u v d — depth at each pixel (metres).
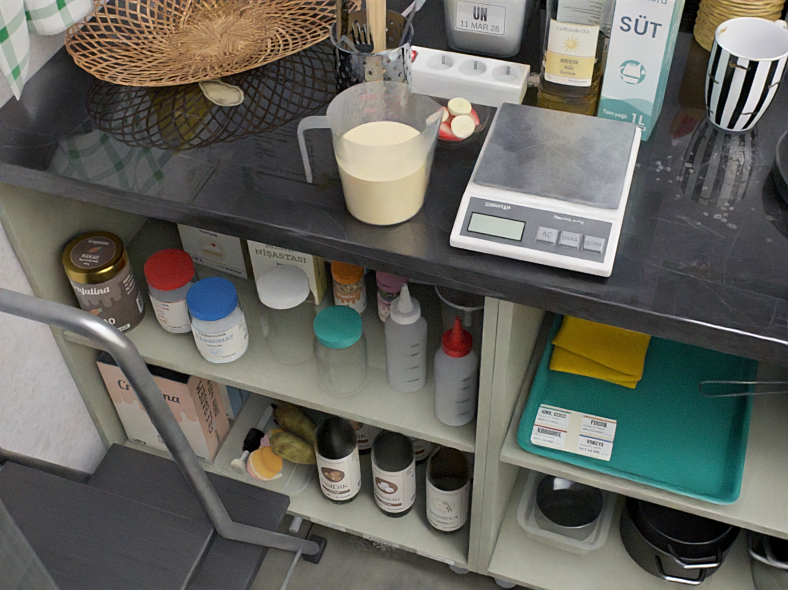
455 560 1.718
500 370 1.270
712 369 1.515
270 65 1.406
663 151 1.254
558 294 1.099
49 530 1.373
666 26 1.139
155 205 1.229
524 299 1.124
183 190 1.226
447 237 1.157
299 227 1.175
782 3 1.350
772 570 1.587
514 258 1.117
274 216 1.189
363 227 1.172
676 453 1.413
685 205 1.184
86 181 1.243
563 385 1.501
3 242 1.435
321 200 1.207
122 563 1.337
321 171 1.244
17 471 1.441
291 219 1.185
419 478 1.833
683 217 1.170
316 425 1.844
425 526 1.765
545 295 1.107
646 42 1.166
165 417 1.074
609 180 1.147
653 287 1.094
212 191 1.223
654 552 1.634
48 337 1.605
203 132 1.304
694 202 1.187
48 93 1.374
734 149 1.253
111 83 1.386
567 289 1.096
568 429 1.444
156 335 1.593
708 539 1.686
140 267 1.700
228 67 1.381
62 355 1.650
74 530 1.373
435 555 1.727
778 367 1.517
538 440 1.432
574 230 1.112
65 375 1.681
